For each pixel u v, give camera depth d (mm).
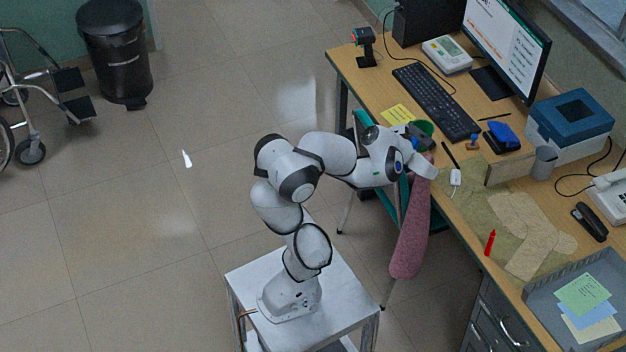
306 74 4106
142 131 3812
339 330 2395
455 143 2724
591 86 2769
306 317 2426
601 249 2331
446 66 2928
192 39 4308
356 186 2269
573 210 2507
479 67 3006
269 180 1957
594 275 2339
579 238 2439
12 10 3693
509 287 2314
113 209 3473
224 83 4056
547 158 2617
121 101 3925
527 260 2377
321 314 2434
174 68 4139
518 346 2396
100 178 3601
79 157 3692
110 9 3642
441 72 2978
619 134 2712
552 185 2590
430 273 3239
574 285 2312
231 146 3743
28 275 3230
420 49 3081
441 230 2871
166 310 3115
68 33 3920
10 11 3692
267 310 2432
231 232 3385
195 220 3431
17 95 3344
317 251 2144
